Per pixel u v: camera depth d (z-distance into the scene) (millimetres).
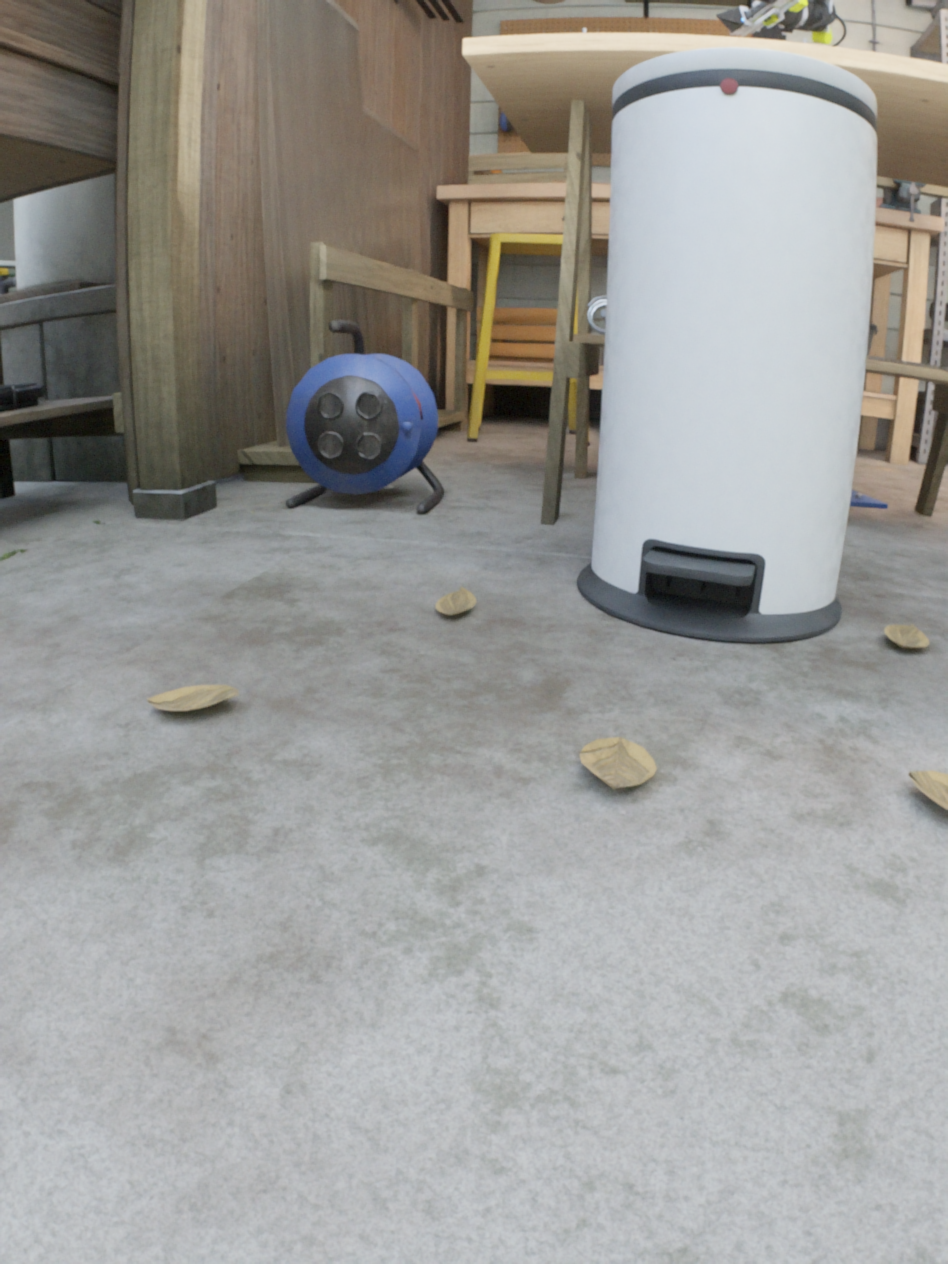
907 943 332
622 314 744
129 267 1080
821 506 724
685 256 658
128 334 1129
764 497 708
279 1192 219
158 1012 293
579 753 495
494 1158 237
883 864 395
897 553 1130
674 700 602
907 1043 273
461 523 1198
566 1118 254
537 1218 213
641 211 682
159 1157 226
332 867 398
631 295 723
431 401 1304
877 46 2275
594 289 2983
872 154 621
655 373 719
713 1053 280
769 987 314
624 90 664
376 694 603
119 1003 294
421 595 841
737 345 663
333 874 393
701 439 707
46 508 1341
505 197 2388
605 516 835
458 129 2684
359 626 746
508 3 2579
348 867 399
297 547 1045
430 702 592
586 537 1131
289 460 1512
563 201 2387
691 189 632
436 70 2329
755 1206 211
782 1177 221
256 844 414
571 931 355
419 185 2358
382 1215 213
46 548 1048
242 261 1421
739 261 635
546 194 2343
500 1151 240
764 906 368
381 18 1809
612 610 786
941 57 1941
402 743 530
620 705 593
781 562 733
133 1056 268
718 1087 264
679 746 531
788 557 732
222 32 1154
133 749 506
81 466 1606
